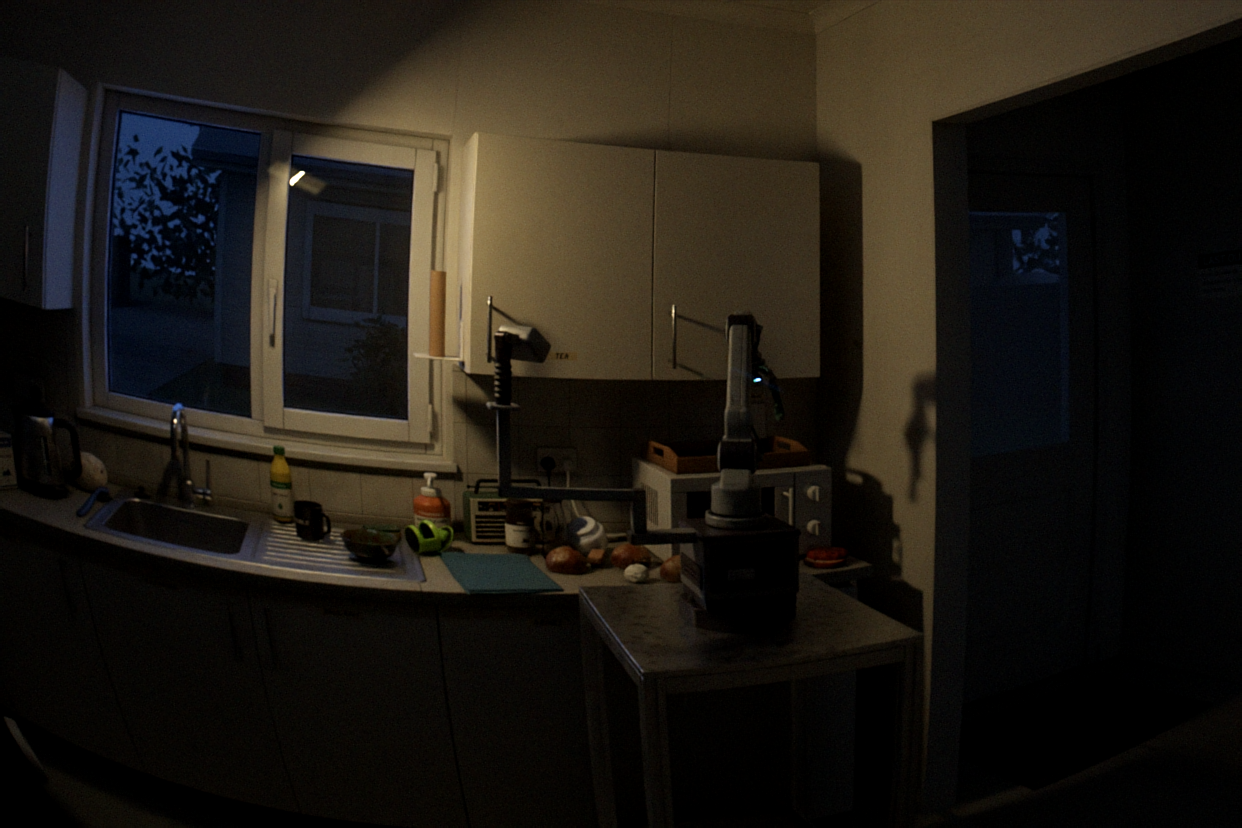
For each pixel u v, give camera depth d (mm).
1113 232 3555
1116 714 2401
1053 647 2909
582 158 2416
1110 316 3438
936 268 2388
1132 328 3462
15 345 1743
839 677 2001
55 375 1788
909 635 1493
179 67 2239
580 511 2394
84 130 2047
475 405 2364
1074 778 1971
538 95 2719
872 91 2813
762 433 2700
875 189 2716
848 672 2016
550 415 2450
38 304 1622
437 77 2595
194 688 1287
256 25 2381
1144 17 1865
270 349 2208
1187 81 3439
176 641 1322
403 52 2567
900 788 1358
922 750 1962
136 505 1699
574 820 1569
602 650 1692
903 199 2577
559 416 2460
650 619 1575
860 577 2103
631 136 2813
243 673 1375
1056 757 2138
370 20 2546
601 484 2448
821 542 2228
